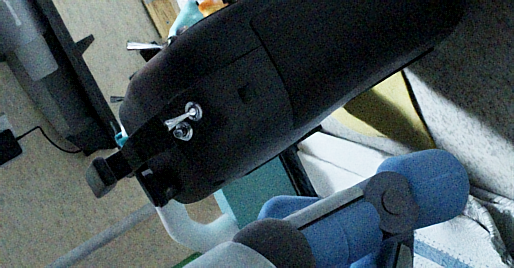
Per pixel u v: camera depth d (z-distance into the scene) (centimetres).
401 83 52.4
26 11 132.1
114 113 152.9
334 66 34.2
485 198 49.5
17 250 149.9
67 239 153.4
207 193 37.5
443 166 17.4
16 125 145.9
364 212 16.2
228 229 87.2
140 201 158.0
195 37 33.4
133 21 151.2
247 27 33.1
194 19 79.7
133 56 152.4
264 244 15.1
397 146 58.9
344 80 35.1
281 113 33.9
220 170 35.1
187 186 37.6
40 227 150.9
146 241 150.8
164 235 149.7
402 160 17.3
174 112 34.5
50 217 151.3
